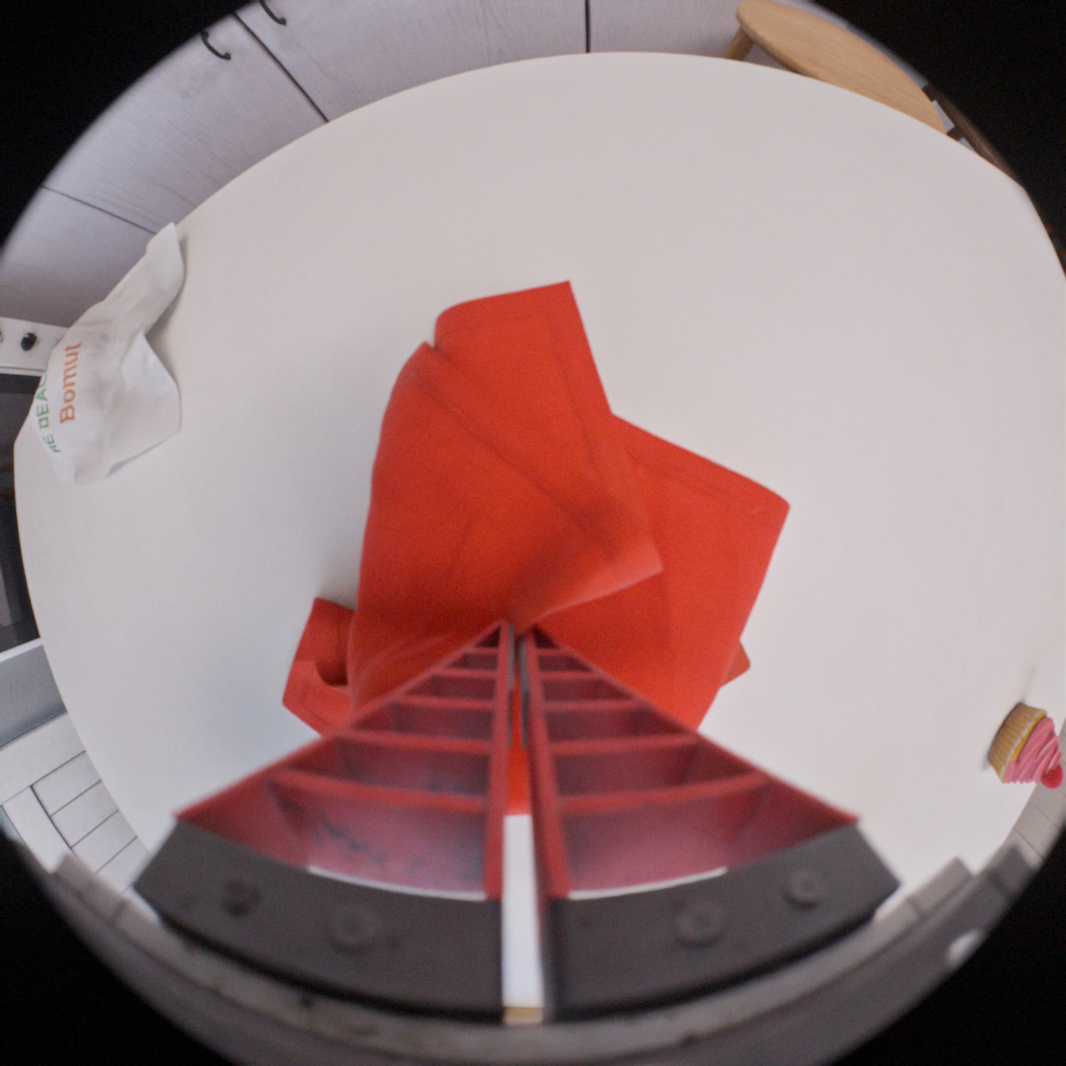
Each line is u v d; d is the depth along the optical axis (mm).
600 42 282
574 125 114
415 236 130
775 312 120
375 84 315
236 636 167
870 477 125
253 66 172
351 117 119
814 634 137
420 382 124
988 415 108
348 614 145
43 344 267
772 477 131
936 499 121
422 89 114
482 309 125
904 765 140
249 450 151
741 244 117
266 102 259
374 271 134
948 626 127
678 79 100
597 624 131
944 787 139
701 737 55
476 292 132
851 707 139
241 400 148
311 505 151
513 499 126
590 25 243
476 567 124
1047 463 100
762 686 142
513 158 120
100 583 183
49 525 192
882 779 143
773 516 118
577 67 104
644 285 125
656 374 130
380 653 118
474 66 325
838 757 144
